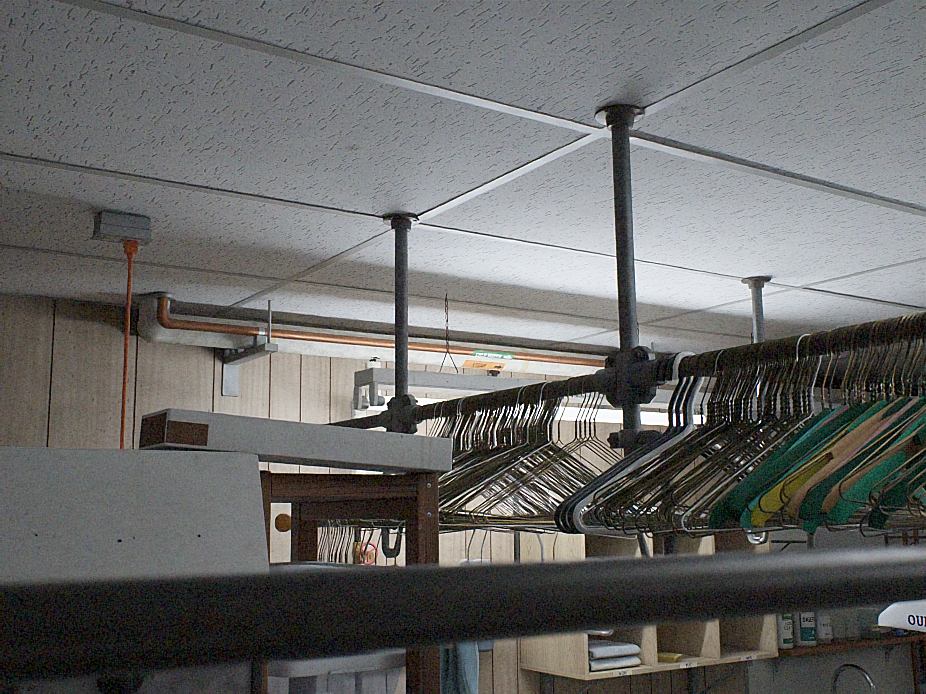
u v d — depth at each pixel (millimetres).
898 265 2571
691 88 1488
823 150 1759
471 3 1234
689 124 1638
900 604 1995
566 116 1590
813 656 4323
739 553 305
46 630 190
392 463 1371
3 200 1973
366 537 3267
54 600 193
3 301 2776
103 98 1500
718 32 1318
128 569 1101
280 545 3106
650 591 273
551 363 3531
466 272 2596
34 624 189
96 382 2879
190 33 1302
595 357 3657
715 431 1329
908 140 1714
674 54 1380
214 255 2401
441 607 237
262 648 214
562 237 2283
